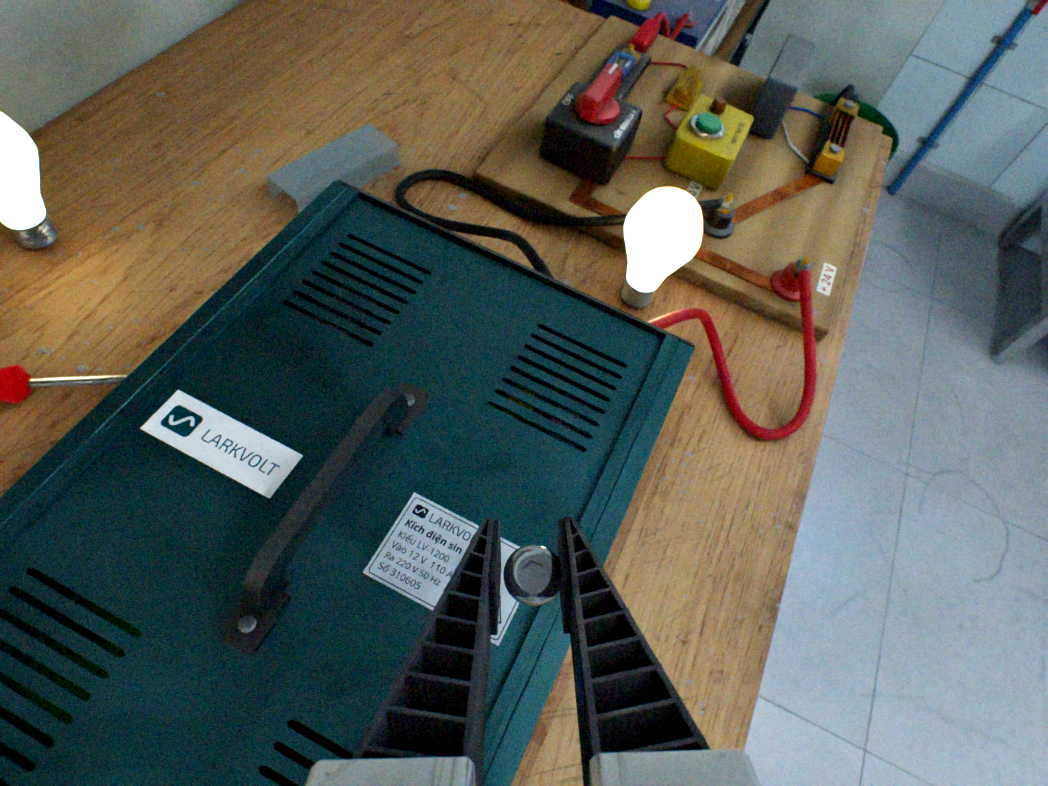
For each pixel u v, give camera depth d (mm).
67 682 326
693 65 742
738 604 427
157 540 293
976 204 1941
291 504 311
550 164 610
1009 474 1503
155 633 273
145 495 303
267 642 278
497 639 293
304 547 302
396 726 129
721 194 626
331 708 269
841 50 1796
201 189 546
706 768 110
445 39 719
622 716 127
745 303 568
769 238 603
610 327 401
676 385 380
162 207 530
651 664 141
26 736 247
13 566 278
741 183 640
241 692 266
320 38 684
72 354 448
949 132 1829
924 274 1834
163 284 490
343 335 367
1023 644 1283
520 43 738
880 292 1765
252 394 339
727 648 411
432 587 301
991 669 1245
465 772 110
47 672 327
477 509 325
